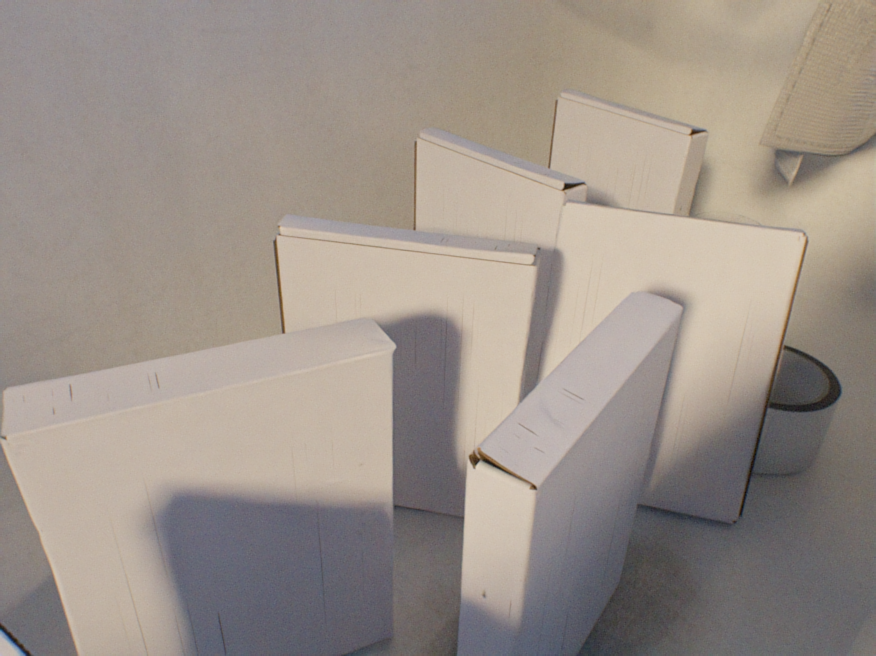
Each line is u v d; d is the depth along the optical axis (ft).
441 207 2.078
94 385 1.022
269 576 1.263
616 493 1.295
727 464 1.733
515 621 1.025
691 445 1.744
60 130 1.677
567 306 1.736
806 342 2.510
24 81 1.592
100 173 1.774
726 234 1.610
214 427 1.066
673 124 2.188
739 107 3.076
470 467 0.934
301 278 1.521
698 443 1.738
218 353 1.093
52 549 1.052
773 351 1.645
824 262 2.900
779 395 2.132
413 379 1.597
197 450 1.073
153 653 1.236
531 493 0.891
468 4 2.475
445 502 1.762
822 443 2.061
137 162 1.831
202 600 1.224
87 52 1.664
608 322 1.198
